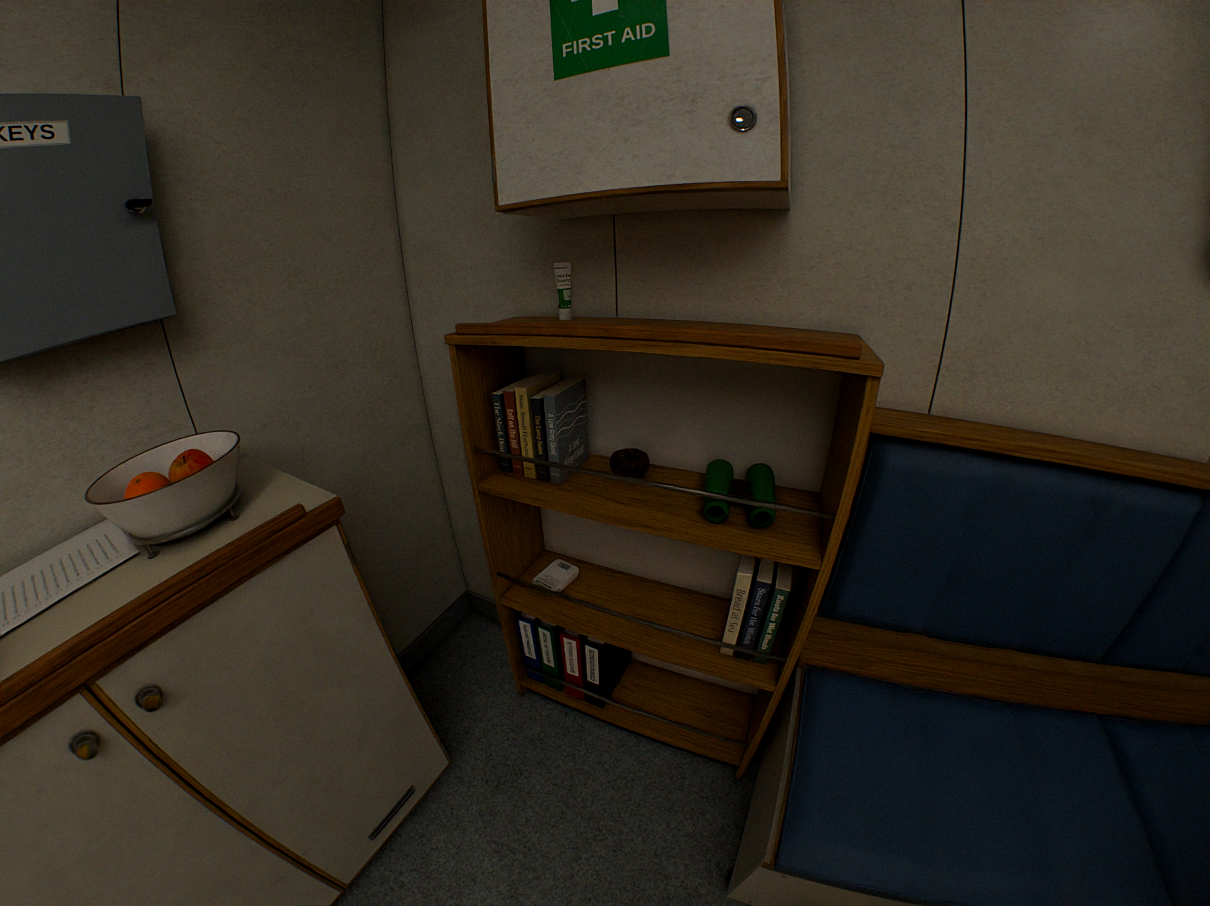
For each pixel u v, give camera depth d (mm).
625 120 477
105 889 232
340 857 578
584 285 821
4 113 229
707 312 732
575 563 1104
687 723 972
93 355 458
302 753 524
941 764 476
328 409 900
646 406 852
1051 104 331
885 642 782
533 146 546
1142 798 286
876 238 549
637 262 754
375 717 667
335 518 562
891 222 528
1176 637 379
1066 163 353
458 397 783
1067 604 497
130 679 313
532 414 801
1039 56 310
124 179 392
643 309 786
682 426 832
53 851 198
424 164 869
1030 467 488
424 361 1115
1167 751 315
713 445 816
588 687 1023
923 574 634
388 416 1066
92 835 239
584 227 771
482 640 1382
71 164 323
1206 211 250
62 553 404
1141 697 451
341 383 921
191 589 378
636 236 734
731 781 876
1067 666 570
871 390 456
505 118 544
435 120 808
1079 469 449
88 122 322
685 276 724
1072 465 438
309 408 855
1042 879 268
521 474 877
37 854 183
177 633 368
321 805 550
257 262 685
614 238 758
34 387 384
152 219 445
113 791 273
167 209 510
